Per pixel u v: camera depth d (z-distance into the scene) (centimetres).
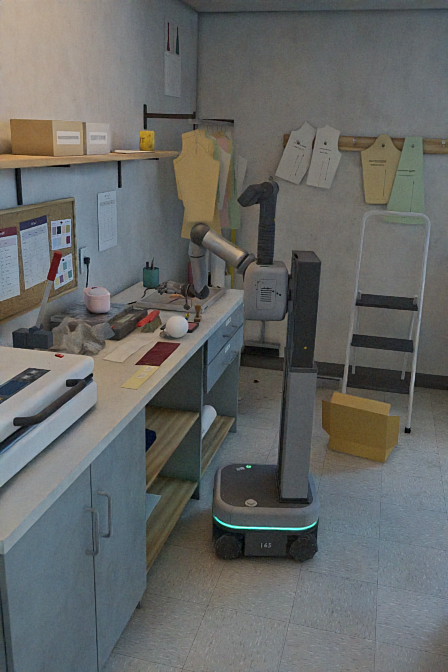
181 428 272.3
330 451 353.5
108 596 194.2
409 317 439.0
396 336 445.1
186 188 362.2
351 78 404.7
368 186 416.8
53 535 154.2
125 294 330.9
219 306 313.6
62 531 158.8
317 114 416.1
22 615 143.5
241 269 255.7
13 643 140.8
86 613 179.0
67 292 277.7
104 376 219.4
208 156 353.8
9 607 137.6
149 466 240.5
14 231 234.0
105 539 187.0
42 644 154.6
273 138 427.5
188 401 288.4
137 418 202.7
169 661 209.6
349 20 395.4
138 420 203.8
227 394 365.8
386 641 220.8
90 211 295.0
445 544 275.1
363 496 310.0
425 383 449.2
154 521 267.8
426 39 387.8
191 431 292.6
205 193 360.3
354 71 403.1
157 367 228.9
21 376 172.2
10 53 222.3
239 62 419.0
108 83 299.3
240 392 430.8
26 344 223.0
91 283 304.0
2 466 146.3
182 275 442.5
